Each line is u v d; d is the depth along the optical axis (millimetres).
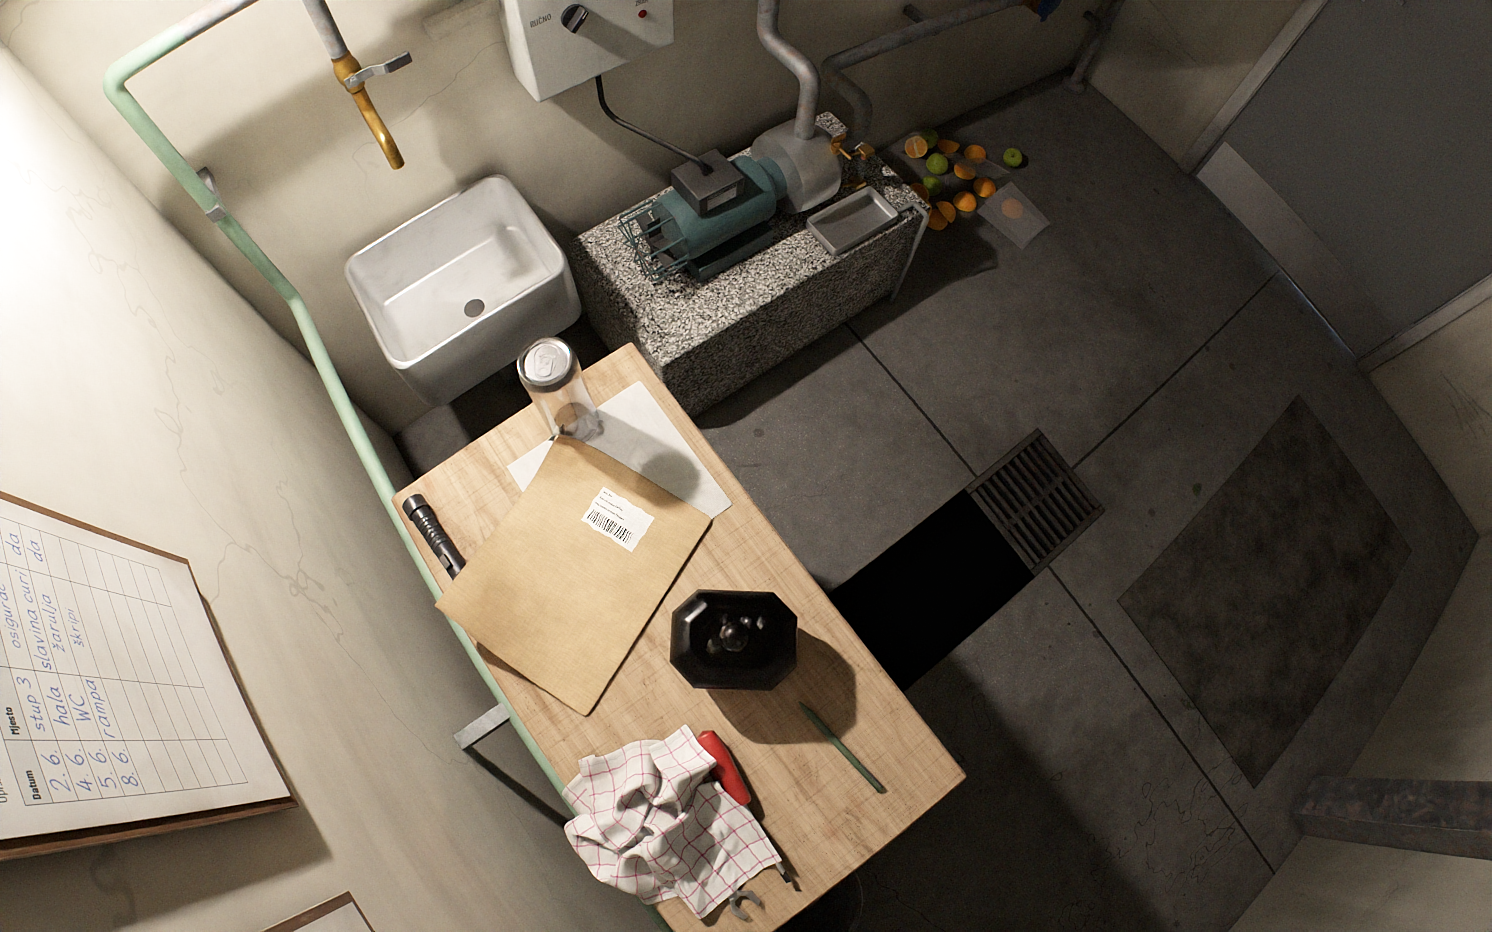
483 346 1177
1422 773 1327
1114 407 1908
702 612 723
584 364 1837
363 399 1535
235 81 757
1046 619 1693
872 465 1797
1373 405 2009
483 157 1205
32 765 223
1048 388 1910
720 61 1379
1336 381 2024
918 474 1798
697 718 772
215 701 403
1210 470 1866
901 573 1710
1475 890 931
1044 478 1819
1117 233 2131
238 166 866
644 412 888
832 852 731
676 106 1423
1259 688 1655
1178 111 2146
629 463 865
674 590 819
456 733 851
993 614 1690
